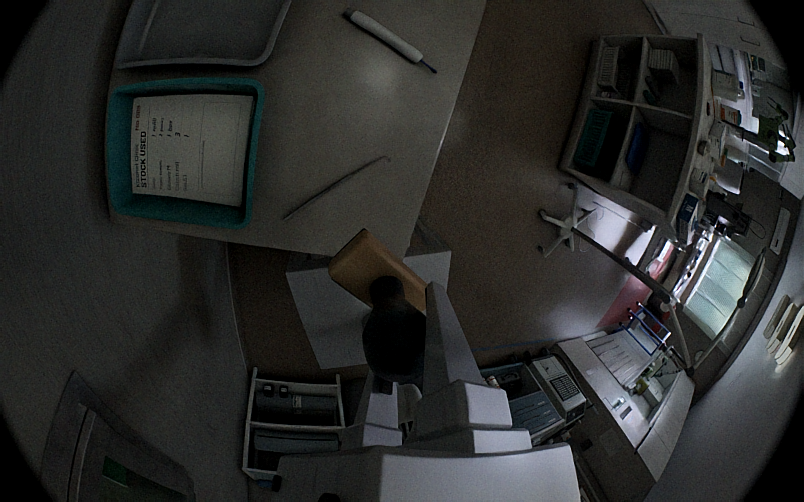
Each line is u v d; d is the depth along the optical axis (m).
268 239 0.345
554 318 2.114
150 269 0.404
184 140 0.232
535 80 0.968
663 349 2.156
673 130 0.597
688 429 1.151
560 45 0.869
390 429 0.072
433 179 1.139
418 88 0.288
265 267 1.159
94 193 0.191
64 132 0.087
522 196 1.302
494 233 1.384
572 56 0.908
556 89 1.007
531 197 1.320
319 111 0.277
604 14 0.736
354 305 0.689
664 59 0.457
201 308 0.736
